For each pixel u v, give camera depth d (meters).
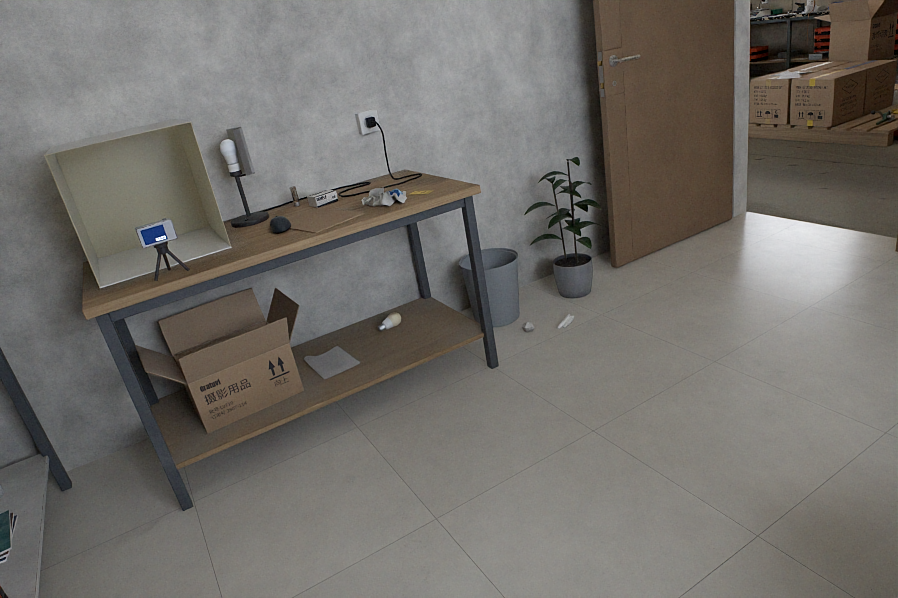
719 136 3.268
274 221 1.994
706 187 3.329
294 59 2.281
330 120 2.415
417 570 1.579
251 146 2.291
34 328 2.090
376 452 2.073
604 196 3.269
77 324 2.157
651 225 3.189
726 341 2.337
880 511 1.487
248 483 2.032
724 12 3.031
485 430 2.084
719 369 2.175
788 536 1.472
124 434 2.348
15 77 1.868
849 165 4.112
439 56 2.571
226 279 1.823
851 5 5.148
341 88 2.401
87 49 1.944
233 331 2.302
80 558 1.822
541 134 2.949
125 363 1.738
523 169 2.953
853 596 1.296
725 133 3.286
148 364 1.974
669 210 3.228
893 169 3.884
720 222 3.475
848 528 1.460
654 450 1.846
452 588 1.509
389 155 2.584
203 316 2.269
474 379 2.399
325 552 1.690
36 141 1.944
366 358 2.369
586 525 1.622
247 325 2.327
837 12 5.283
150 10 2.002
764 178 4.155
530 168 2.972
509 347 2.587
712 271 2.932
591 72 2.996
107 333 1.691
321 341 2.579
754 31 8.978
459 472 1.908
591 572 1.482
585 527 1.616
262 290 2.469
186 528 1.874
